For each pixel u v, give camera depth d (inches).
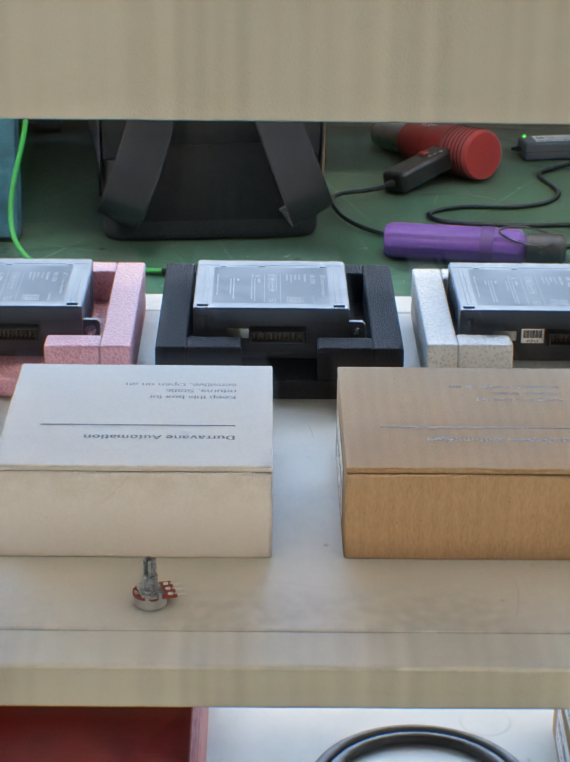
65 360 44.28
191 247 106.18
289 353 45.70
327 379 44.52
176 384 40.36
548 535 37.33
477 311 45.34
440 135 118.41
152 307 50.15
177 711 53.13
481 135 116.85
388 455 37.28
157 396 39.80
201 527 37.20
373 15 29.47
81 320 45.34
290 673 33.81
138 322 46.99
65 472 36.75
